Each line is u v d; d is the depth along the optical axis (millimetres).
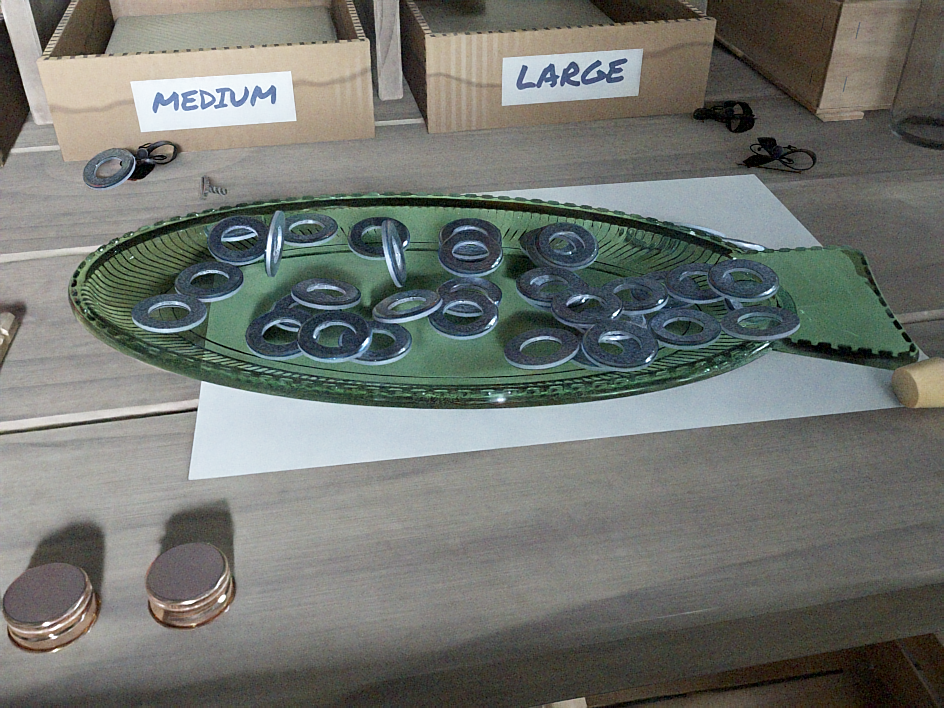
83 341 394
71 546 300
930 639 903
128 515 311
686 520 310
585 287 398
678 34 576
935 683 902
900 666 959
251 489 321
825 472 329
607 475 328
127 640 270
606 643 275
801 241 465
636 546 300
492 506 315
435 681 268
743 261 407
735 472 329
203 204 499
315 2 754
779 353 386
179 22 710
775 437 345
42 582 272
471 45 552
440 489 322
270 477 326
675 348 373
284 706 261
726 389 366
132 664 264
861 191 515
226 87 537
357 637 271
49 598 268
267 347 369
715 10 719
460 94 568
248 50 528
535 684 279
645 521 310
